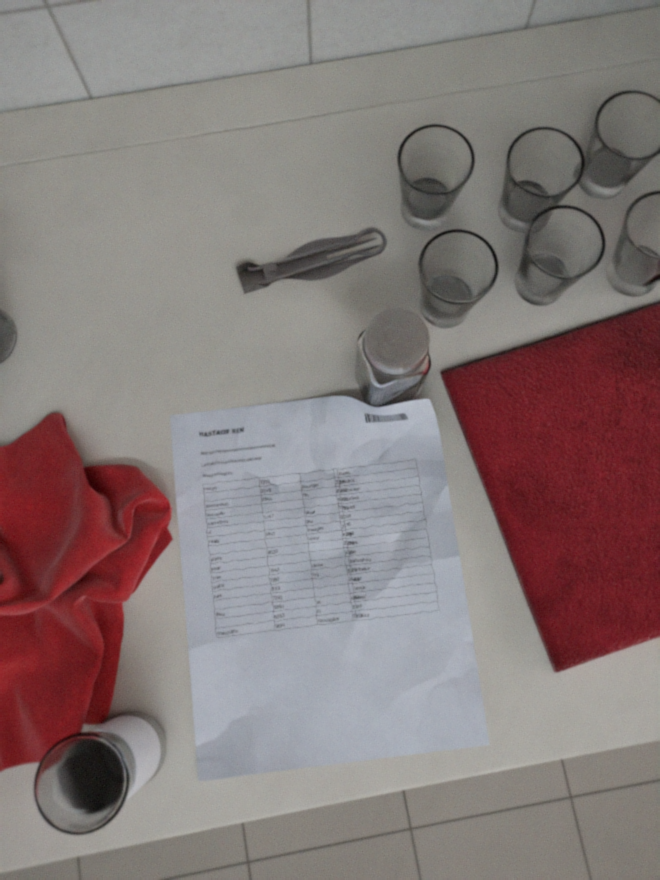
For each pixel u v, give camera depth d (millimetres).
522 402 601
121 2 583
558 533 578
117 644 569
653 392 604
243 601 577
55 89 658
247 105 671
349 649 570
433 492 596
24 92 655
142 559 563
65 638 564
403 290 633
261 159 660
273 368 618
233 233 644
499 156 660
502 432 595
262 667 567
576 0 670
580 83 676
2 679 555
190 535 588
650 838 1370
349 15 637
